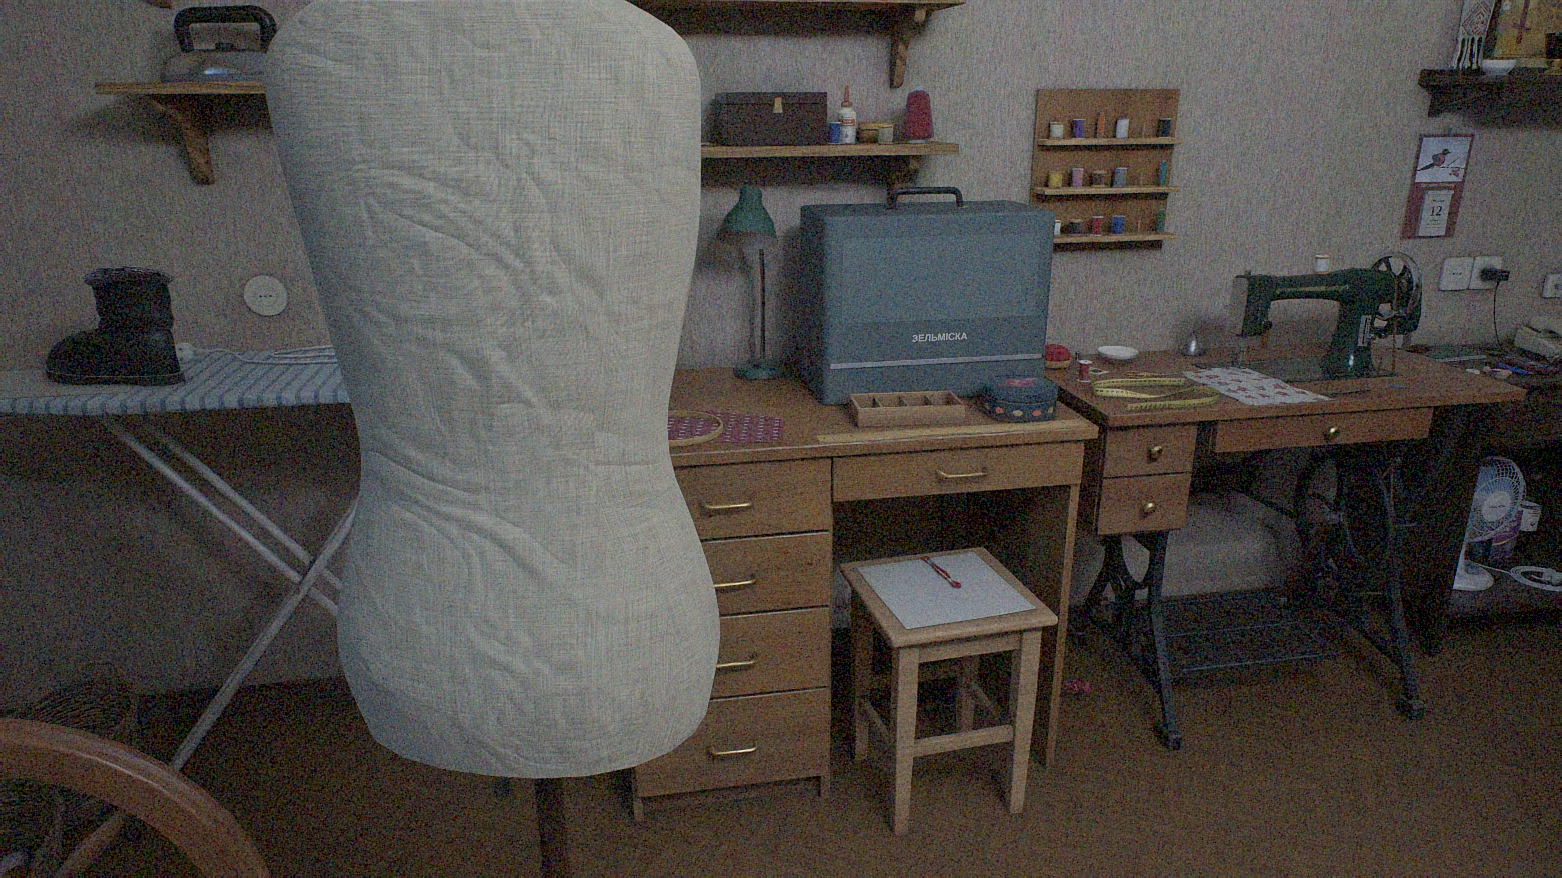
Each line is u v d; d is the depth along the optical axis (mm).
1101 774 2120
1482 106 2466
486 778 2115
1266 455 2667
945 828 1966
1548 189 2572
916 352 1992
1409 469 2535
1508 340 2693
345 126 746
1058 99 2261
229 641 2311
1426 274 2584
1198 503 2675
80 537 2178
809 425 1880
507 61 721
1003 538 2278
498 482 816
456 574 836
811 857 1892
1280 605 2518
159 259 2037
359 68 738
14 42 1878
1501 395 2083
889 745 1955
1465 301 2630
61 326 2043
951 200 2297
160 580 2239
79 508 2159
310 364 1918
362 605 878
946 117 2236
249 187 2026
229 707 2340
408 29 729
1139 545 2682
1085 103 2276
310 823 1986
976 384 2037
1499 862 1873
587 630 839
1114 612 2401
